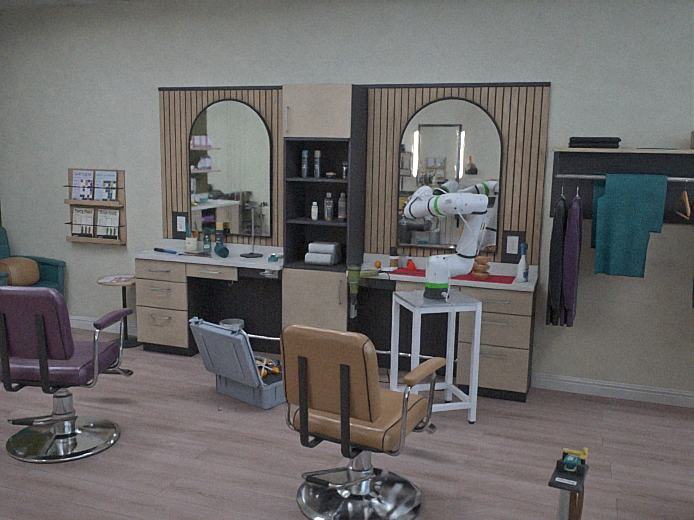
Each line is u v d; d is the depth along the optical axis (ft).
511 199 15.019
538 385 15.496
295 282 15.824
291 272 15.819
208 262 16.401
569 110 14.413
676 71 13.625
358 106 15.209
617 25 13.855
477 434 12.913
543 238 15.000
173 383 15.361
